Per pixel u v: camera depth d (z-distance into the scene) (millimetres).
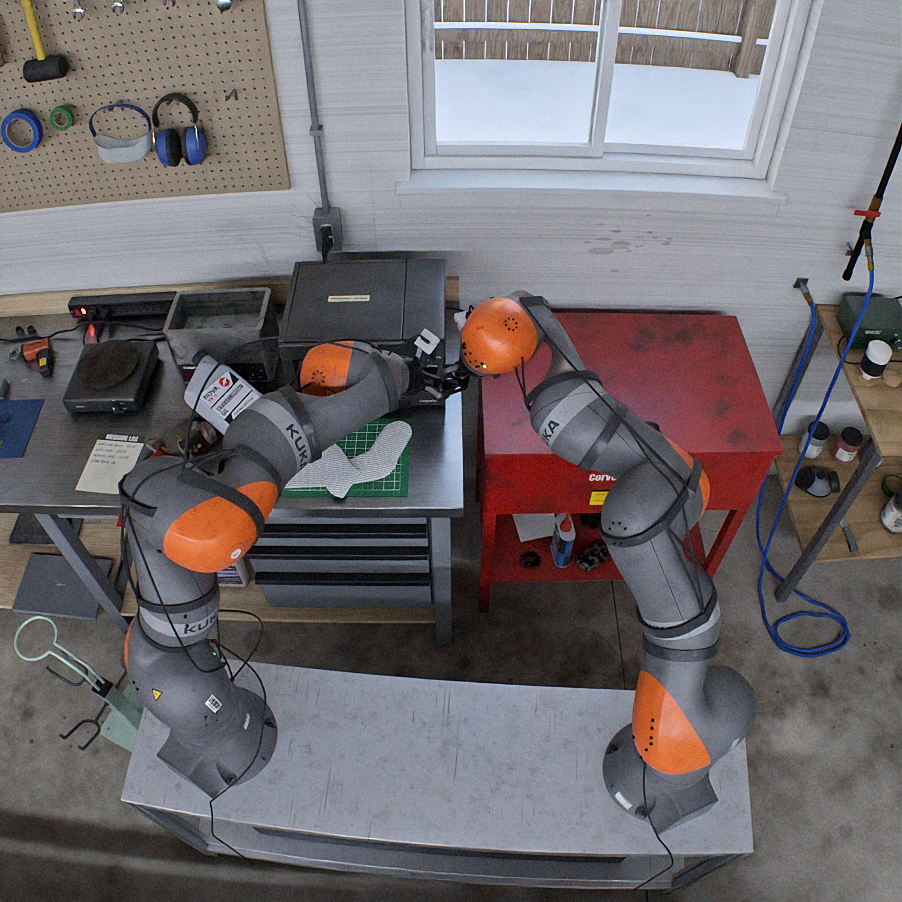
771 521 2853
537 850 1493
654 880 1920
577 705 1701
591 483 2035
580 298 2311
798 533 2503
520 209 2065
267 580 2150
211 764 1507
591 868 1950
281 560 2112
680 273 2231
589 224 2101
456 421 1992
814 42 1648
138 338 2204
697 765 1253
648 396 2051
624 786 1516
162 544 1078
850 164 1912
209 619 1227
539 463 1967
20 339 2208
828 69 1701
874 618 2573
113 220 2054
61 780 2212
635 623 2597
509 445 1947
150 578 1121
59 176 1902
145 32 1611
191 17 1593
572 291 2290
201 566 1086
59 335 2222
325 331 1844
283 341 1827
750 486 2057
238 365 2016
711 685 1273
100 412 2018
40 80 1613
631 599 2657
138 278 2221
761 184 2014
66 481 1869
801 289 2218
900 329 2096
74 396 1974
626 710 1690
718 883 2028
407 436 1950
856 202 2007
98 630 2565
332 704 1704
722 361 2138
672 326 2228
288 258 2184
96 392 1982
